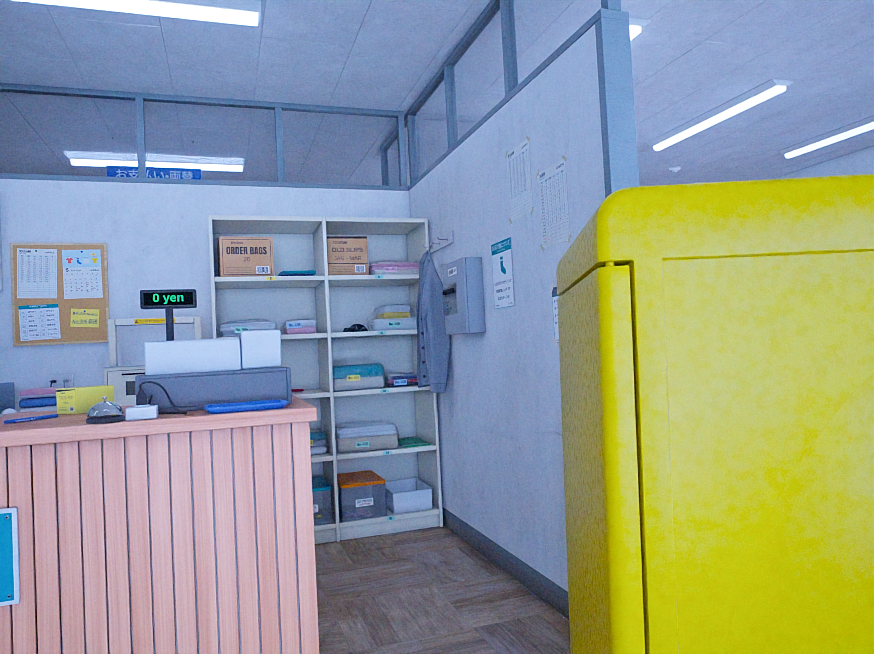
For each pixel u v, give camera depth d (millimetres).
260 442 1670
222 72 3525
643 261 1111
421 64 3551
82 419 1667
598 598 1260
